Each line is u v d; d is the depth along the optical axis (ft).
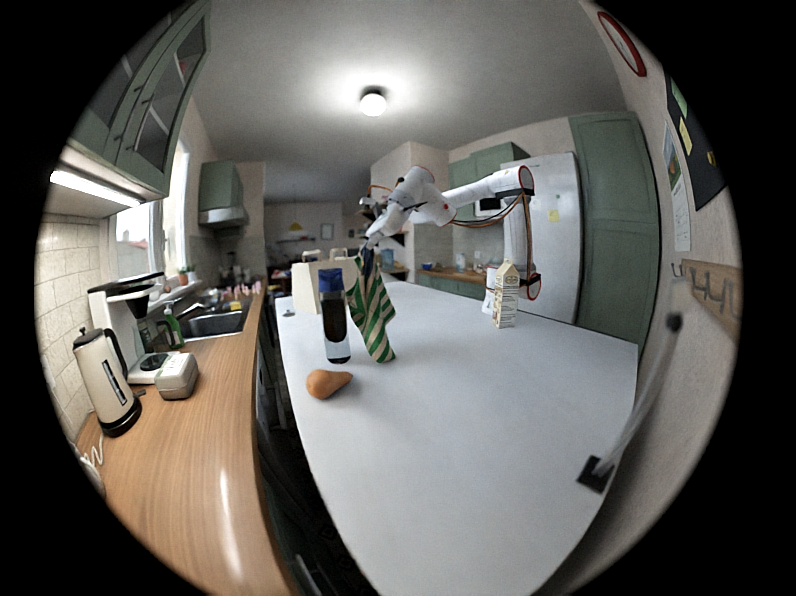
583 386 1.179
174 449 0.638
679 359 0.563
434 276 7.814
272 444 1.628
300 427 1.128
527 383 1.415
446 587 0.200
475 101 4.337
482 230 7.792
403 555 0.386
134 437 0.498
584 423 0.841
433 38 2.160
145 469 0.350
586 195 2.924
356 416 1.264
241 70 2.223
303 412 1.269
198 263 4.751
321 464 0.869
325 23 1.625
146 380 1.070
